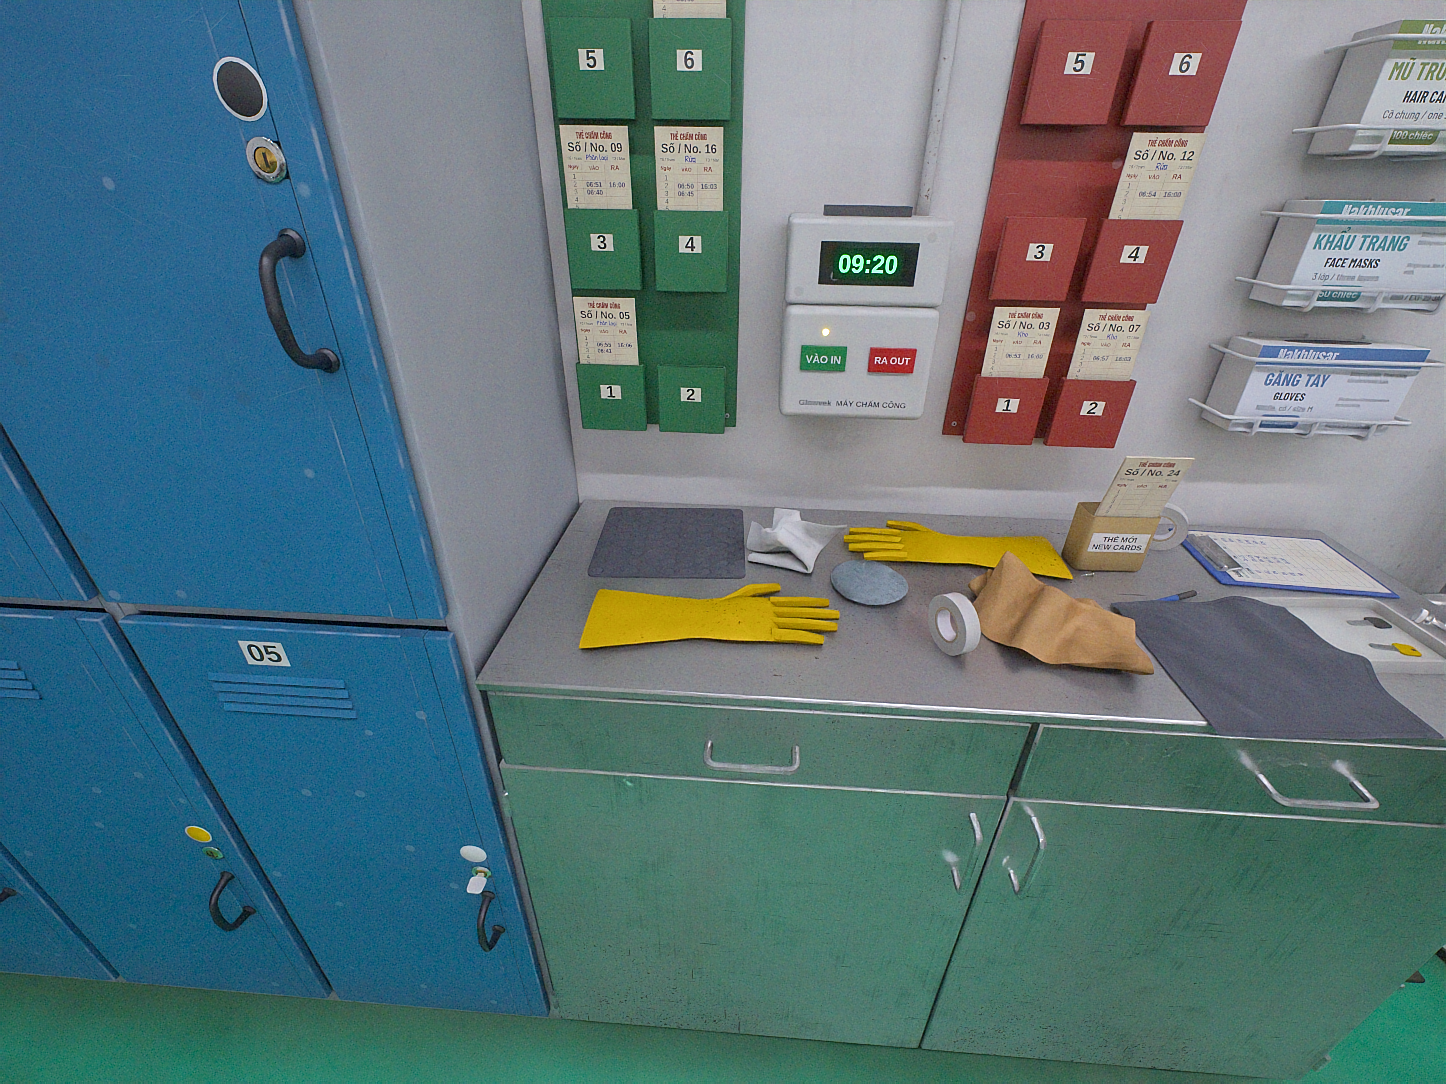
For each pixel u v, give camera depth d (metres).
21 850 0.948
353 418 0.561
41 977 1.214
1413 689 0.714
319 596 0.665
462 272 0.657
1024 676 0.723
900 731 0.699
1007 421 0.922
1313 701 0.691
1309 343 0.857
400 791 0.818
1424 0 0.722
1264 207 0.832
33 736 0.811
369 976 1.073
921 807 0.760
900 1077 1.098
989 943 0.894
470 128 0.660
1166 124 0.762
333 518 0.615
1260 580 0.898
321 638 0.694
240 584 0.664
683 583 0.879
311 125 0.450
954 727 0.690
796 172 0.847
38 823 0.909
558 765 0.764
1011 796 0.747
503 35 0.727
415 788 0.813
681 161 0.801
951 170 0.834
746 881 0.858
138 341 0.538
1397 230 0.769
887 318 0.807
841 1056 1.123
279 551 0.639
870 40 0.772
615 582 0.879
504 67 0.734
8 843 0.941
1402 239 0.773
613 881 0.879
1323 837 0.741
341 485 0.595
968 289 0.905
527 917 0.981
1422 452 0.978
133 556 0.654
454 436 0.656
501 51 0.724
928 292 0.793
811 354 0.832
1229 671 0.719
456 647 0.701
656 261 0.861
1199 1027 0.970
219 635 0.702
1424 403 0.942
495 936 0.953
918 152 0.826
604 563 0.915
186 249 0.498
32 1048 1.115
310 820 0.863
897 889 0.845
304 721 0.763
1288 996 0.911
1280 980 0.893
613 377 0.928
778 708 0.696
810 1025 1.047
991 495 1.062
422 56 0.565
